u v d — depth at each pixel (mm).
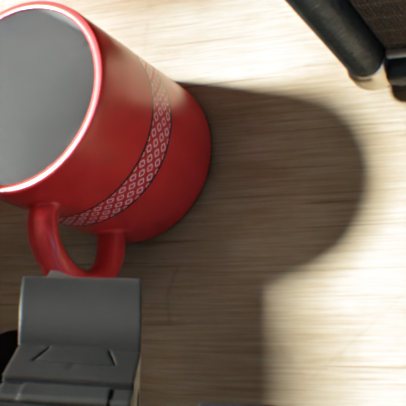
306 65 428
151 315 434
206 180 437
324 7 326
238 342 412
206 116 445
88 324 150
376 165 402
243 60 443
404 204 393
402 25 355
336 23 338
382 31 362
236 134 435
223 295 420
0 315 471
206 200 435
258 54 440
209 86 448
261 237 418
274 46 437
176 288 431
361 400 382
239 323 414
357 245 398
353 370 386
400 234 391
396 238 391
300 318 402
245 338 411
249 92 437
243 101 438
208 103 446
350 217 402
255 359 406
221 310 419
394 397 376
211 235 429
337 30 342
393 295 386
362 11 346
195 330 422
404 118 401
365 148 406
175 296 430
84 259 457
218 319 418
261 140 429
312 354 396
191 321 424
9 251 478
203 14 459
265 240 417
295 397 395
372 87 390
